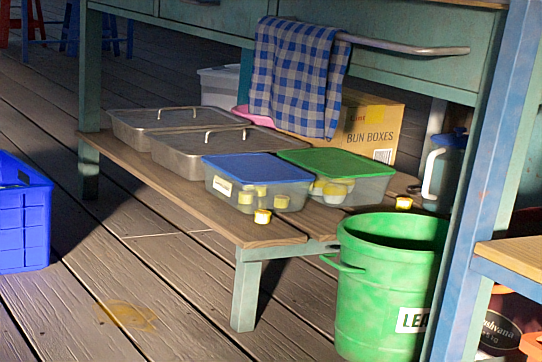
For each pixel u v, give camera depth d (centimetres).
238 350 168.9
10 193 193.9
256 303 174.2
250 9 154.7
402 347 157.6
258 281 172.0
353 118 202.0
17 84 453.4
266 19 136.2
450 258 113.6
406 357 158.7
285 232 170.3
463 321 102.8
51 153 315.7
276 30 132.7
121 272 206.8
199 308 188.3
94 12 237.1
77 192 269.6
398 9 117.9
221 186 187.2
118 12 214.7
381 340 157.9
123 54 566.6
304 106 127.6
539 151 188.5
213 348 169.6
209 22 170.1
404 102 418.6
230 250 222.1
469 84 107.4
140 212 251.3
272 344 172.0
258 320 182.4
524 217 144.7
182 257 216.9
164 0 188.5
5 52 570.1
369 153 207.6
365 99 208.9
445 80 111.2
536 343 101.4
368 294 155.3
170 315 183.9
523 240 98.1
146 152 230.1
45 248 204.2
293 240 167.6
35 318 182.1
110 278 203.1
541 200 189.8
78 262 212.7
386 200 191.4
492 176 94.4
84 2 235.9
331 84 126.2
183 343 171.5
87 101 247.6
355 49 127.9
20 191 194.6
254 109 142.1
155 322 180.6
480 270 97.5
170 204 258.7
